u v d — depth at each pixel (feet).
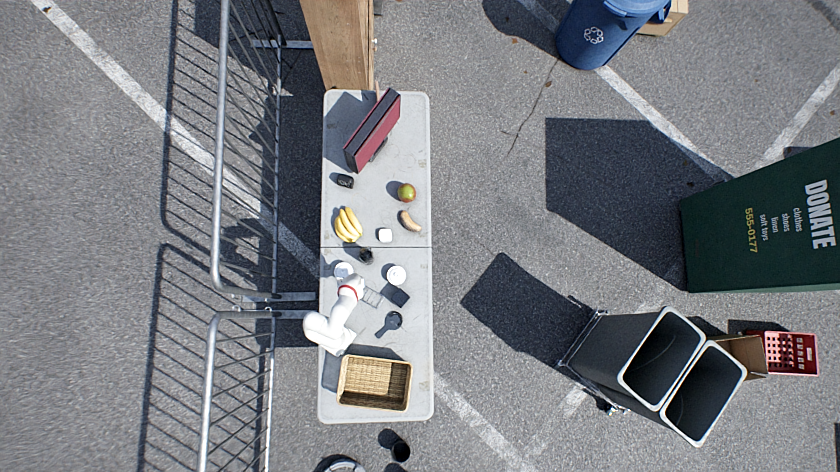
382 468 9.201
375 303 7.280
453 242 10.025
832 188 6.866
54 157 9.537
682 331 7.568
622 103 10.897
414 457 9.287
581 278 10.162
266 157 9.936
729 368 7.437
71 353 9.006
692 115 11.016
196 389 9.112
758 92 11.274
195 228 9.577
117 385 8.994
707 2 11.531
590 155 10.623
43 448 8.714
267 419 8.701
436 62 10.627
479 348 9.731
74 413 8.852
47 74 9.782
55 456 8.712
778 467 9.923
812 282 7.197
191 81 10.040
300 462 9.082
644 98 10.969
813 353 9.853
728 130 11.042
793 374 9.684
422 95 7.879
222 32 6.490
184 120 9.897
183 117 9.905
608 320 8.983
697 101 11.085
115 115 9.780
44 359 8.947
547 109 10.700
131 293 9.272
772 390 10.169
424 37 10.694
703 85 11.165
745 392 10.107
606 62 10.731
